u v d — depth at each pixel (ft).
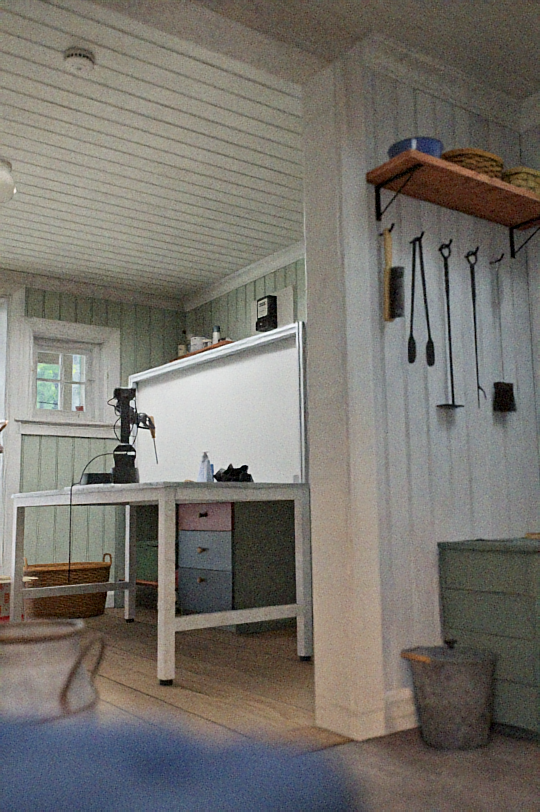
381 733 6.687
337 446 6.973
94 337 16.756
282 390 11.042
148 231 13.666
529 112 8.852
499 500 8.058
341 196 7.209
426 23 7.374
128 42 8.234
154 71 8.768
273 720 7.206
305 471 10.327
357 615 6.691
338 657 6.776
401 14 7.234
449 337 7.758
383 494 7.117
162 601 8.864
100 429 16.576
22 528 12.897
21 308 15.895
